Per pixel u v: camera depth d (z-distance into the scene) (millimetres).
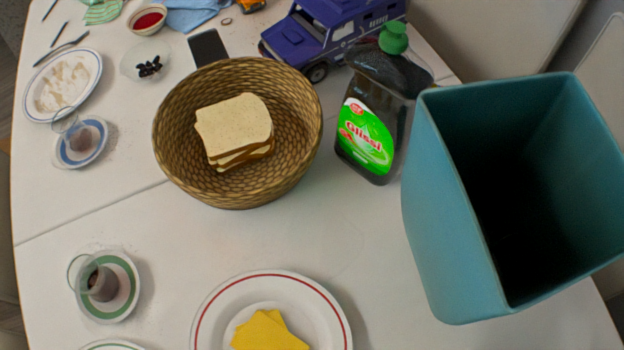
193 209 587
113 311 500
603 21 664
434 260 385
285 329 488
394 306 515
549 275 435
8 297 735
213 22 791
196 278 536
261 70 635
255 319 494
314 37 644
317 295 506
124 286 523
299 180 572
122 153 637
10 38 1557
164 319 506
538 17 734
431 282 421
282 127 646
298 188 602
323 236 566
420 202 391
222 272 541
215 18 798
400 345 489
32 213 582
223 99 673
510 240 507
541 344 474
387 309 514
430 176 344
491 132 416
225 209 577
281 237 566
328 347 477
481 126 400
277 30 656
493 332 490
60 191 602
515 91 358
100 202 593
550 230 431
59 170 623
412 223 449
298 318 505
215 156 564
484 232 557
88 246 556
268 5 814
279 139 635
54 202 592
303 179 610
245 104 604
